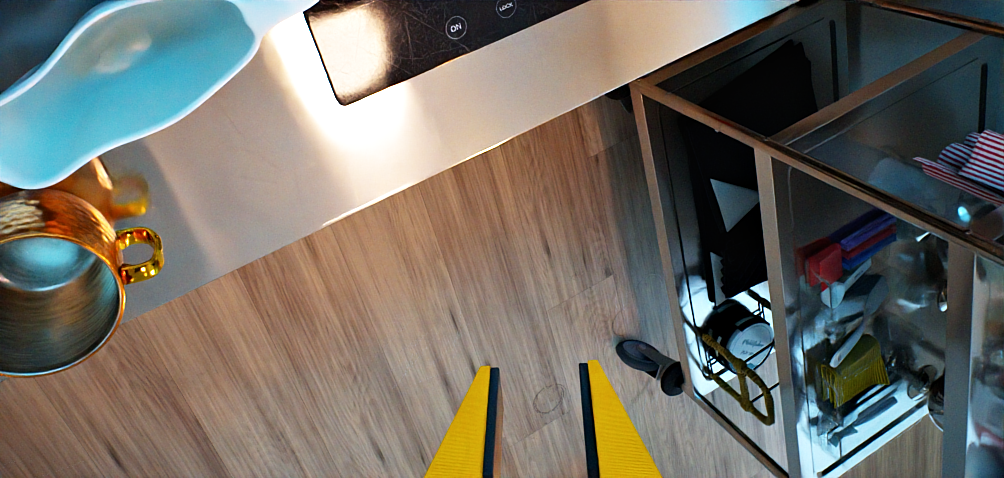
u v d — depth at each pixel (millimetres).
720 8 729
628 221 1950
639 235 1982
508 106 665
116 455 1565
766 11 755
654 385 2198
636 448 150
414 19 597
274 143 588
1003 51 1454
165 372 1551
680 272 1720
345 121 606
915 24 1599
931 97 1367
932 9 1469
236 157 579
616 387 2133
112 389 1516
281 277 1591
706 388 1894
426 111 633
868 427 1643
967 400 1070
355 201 633
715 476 2469
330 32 573
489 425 163
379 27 587
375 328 1731
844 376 1482
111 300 524
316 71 583
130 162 547
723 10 731
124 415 1544
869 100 1289
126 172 548
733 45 1571
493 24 628
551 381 2019
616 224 1936
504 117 667
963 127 1437
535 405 2023
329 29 572
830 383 1519
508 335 1905
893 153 1373
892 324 1552
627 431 155
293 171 601
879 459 2876
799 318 1403
